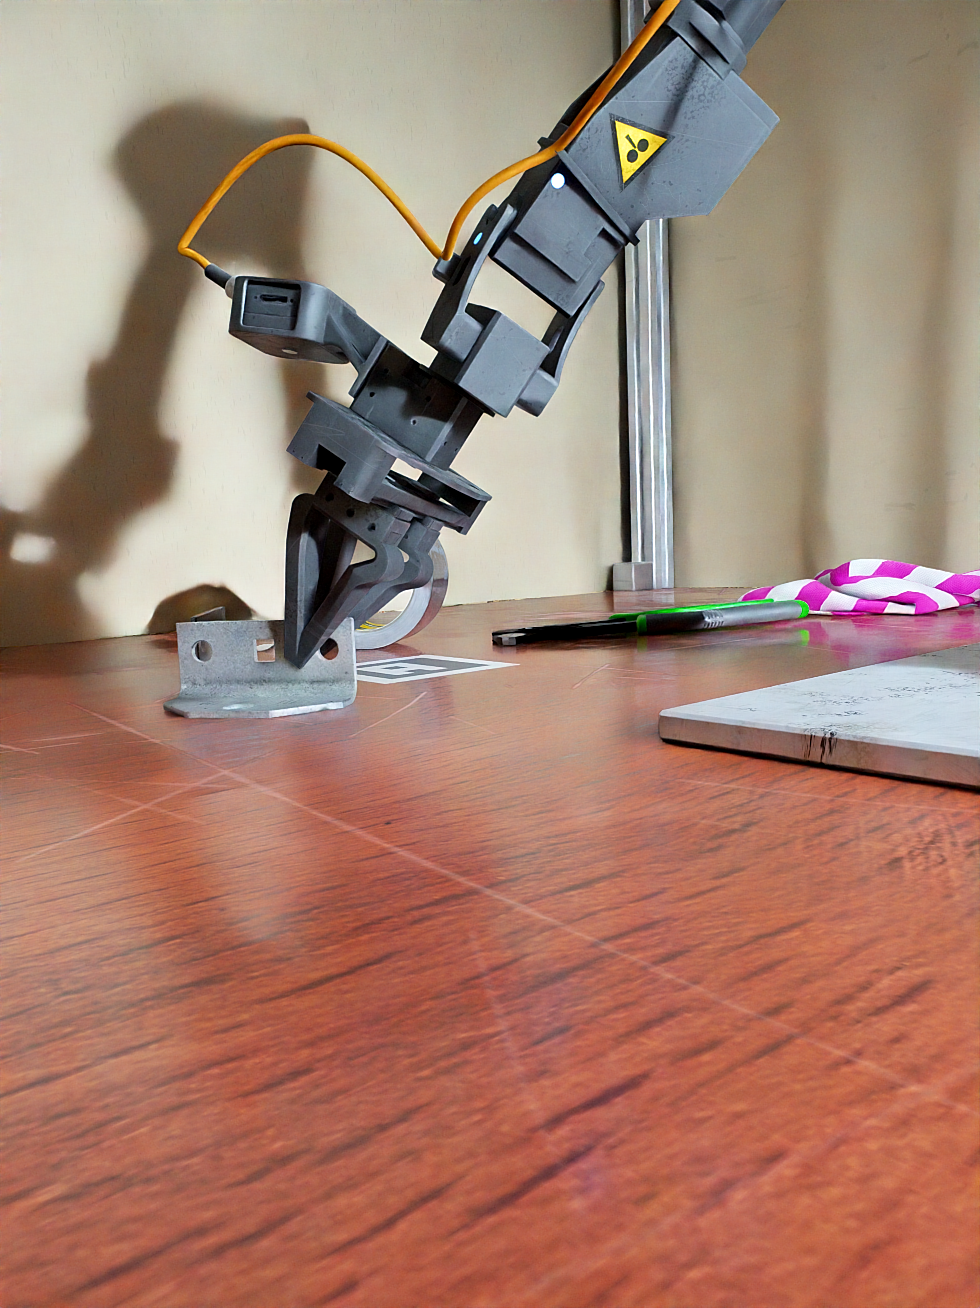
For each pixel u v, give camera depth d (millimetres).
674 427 1341
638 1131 127
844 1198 114
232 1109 136
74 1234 113
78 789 325
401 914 203
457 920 199
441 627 879
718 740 340
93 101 885
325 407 399
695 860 229
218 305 983
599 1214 112
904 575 843
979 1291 100
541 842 247
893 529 1147
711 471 1310
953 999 159
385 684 536
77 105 876
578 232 429
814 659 566
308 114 1025
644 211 429
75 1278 107
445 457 466
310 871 233
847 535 1173
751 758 329
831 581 845
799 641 658
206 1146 128
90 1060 151
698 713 349
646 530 1335
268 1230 112
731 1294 100
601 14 1284
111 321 903
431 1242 109
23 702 526
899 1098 132
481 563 1224
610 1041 149
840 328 1154
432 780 316
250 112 985
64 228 873
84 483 893
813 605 845
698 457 1318
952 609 846
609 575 1361
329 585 489
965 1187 115
